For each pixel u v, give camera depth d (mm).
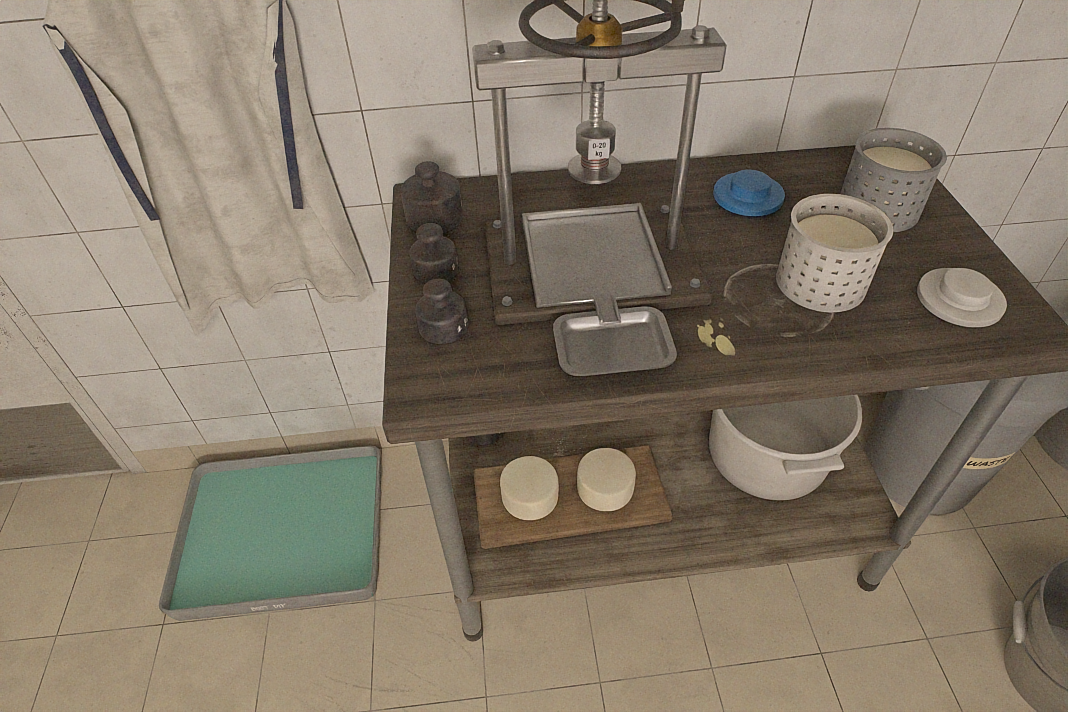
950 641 1582
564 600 1676
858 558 1726
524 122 1322
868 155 1235
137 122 1194
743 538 1526
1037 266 1756
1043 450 1923
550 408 988
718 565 1485
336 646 1615
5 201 1317
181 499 1895
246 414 1828
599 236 1198
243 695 1546
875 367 1018
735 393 1007
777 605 1652
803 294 1095
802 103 1357
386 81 1236
